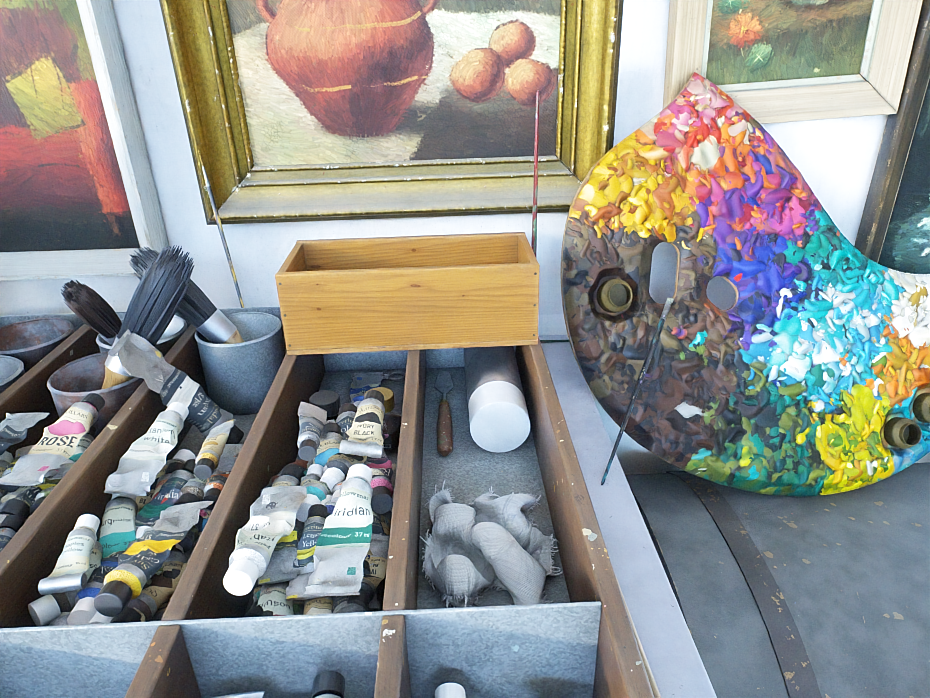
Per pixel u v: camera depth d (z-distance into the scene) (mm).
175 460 621
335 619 403
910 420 886
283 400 660
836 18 837
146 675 367
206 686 424
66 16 790
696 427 838
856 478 883
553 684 436
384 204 882
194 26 790
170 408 626
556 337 978
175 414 617
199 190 878
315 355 824
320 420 605
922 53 837
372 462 591
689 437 841
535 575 521
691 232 838
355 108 853
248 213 874
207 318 769
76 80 823
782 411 860
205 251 956
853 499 876
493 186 893
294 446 699
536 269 696
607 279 827
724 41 846
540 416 661
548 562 552
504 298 708
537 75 843
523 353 796
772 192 852
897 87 859
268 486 572
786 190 855
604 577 424
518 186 894
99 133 853
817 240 865
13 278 905
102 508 568
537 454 696
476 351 799
